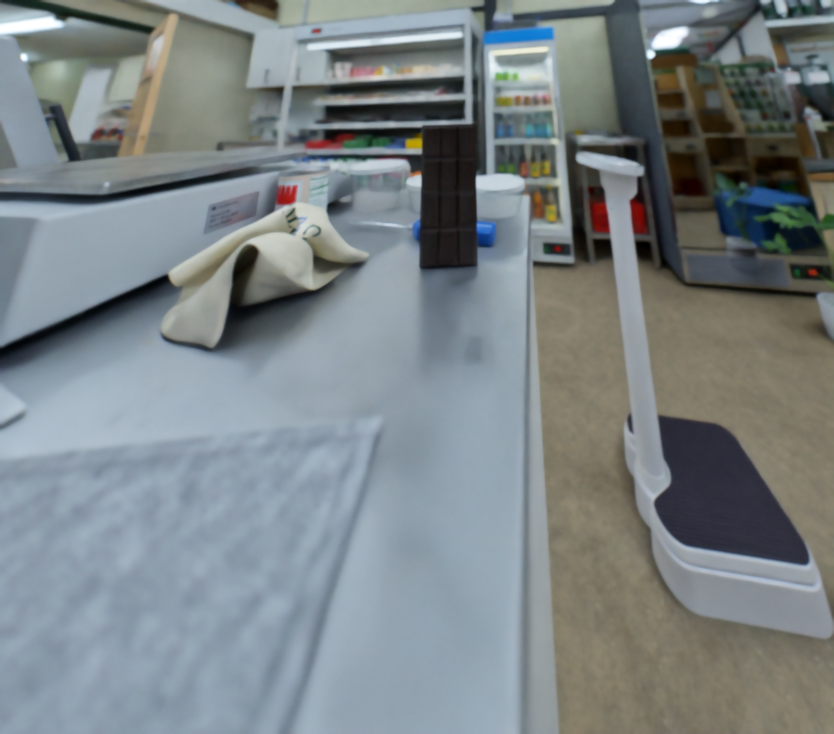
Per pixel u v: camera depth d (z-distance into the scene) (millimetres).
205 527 106
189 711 73
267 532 104
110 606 89
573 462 759
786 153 1524
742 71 1655
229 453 130
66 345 201
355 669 80
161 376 174
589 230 1804
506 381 165
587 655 488
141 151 1796
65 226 214
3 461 129
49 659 81
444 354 185
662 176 1682
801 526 631
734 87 1644
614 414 877
